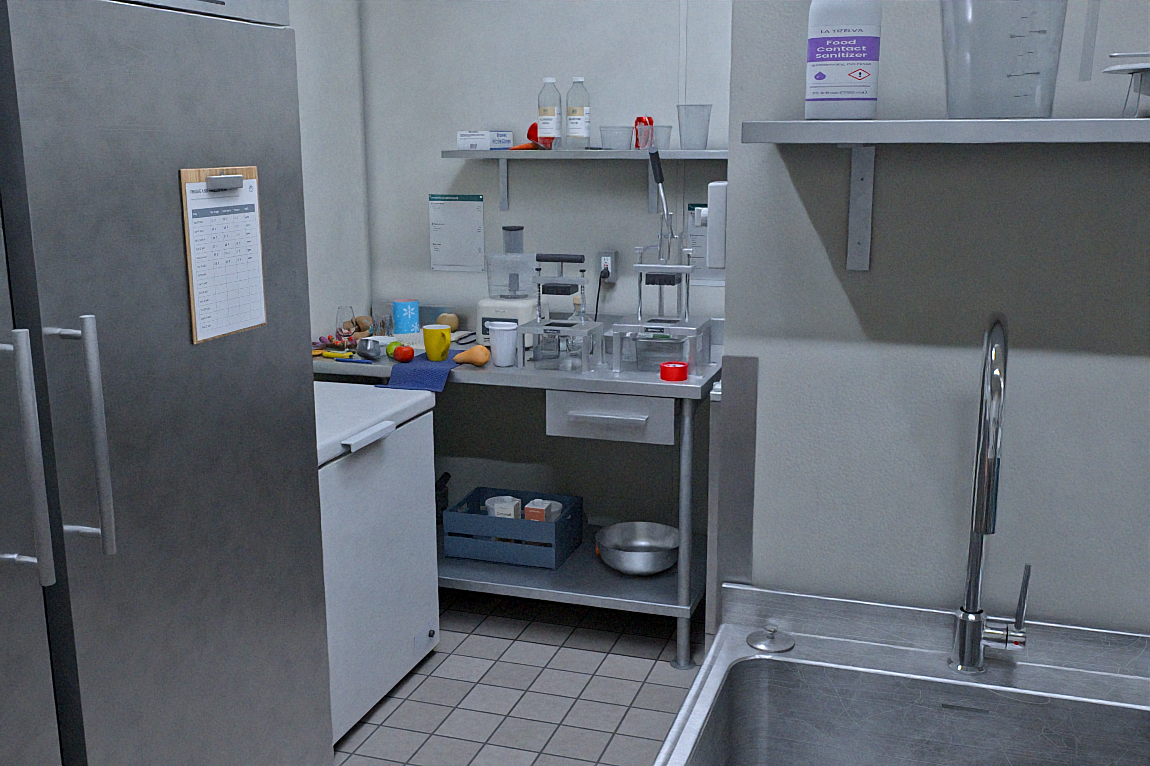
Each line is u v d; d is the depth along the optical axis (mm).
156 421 1983
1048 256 1461
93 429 1764
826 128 1284
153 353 1963
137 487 1947
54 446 1758
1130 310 1444
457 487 4432
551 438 4264
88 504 1837
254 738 2339
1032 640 1547
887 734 1544
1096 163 1422
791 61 1510
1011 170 1454
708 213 1599
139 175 1901
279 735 2429
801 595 1636
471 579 3720
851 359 1566
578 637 3754
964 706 1505
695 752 1347
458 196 4179
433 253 4257
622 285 4055
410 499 3355
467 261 4221
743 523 1663
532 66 3993
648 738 3122
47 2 1687
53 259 1731
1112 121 1193
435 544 3544
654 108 3890
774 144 1539
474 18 4023
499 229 4157
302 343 2416
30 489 1653
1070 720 1466
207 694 2175
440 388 3516
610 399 3406
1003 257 1479
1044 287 1471
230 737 2257
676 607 3502
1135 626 1522
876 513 1600
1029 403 1506
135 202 1896
